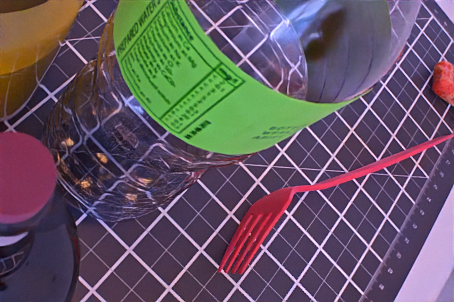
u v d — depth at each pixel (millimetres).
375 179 341
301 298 290
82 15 276
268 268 286
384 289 319
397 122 366
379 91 366
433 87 390
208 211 279
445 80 384
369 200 333
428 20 420
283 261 291
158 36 129
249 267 280
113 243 251
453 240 366
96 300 239
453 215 373
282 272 289
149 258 257
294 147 317
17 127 244
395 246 333
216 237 277
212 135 145
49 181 79
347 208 323
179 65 128
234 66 118
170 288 257
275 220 263
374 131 352
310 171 317
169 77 133
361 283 312
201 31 117
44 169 79
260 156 304
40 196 78
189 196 276
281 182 305
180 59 127
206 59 121
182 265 264
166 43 127
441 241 359
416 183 358
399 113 370
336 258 308
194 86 130
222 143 149
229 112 133
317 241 306
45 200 78
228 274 274
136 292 249
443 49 419
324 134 331
